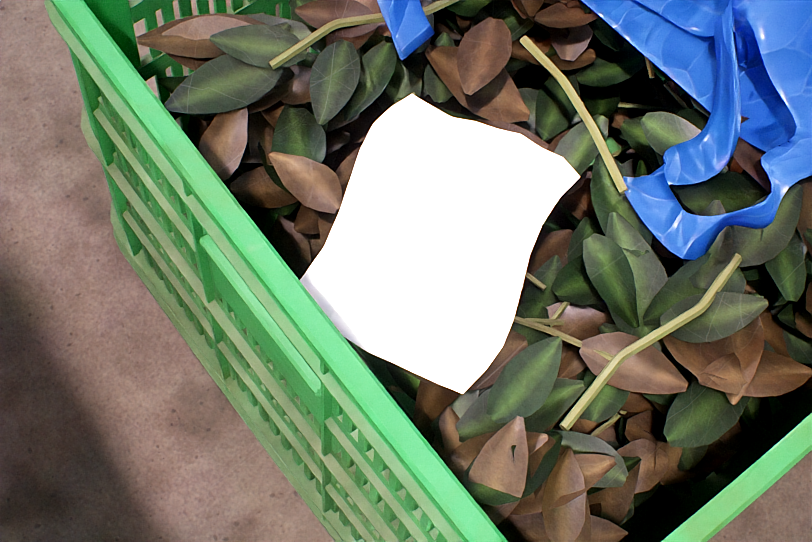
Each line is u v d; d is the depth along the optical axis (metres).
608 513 0.672
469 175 0.629
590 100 0.804
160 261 0.761
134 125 0.593
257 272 0.532
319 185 0.643
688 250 0.622
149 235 0.761
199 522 0.794
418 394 0.621
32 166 0.894
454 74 0.710
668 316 0.611
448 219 0.624
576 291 0.666
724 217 0.617
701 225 0.619
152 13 0.706
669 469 0.697
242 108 0.655
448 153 0.637
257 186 0.695
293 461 0.776
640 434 0.707
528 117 0.729
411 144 0.631
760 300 0.608
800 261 0.640
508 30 0.687
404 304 0.607
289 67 0.698
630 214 0.647
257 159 0.707
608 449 0.645
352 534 0.754
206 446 0.816
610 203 0.648
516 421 0.595
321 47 0.709
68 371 0.831
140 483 0.802
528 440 0.599
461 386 0.582
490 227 0.623
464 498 0.495
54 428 0.813
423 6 0.703
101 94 0.644
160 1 0.702
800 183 0.659
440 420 0.663
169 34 0.670
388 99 0.743
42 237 0.871
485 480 0.586
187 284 0.740
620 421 0.743
